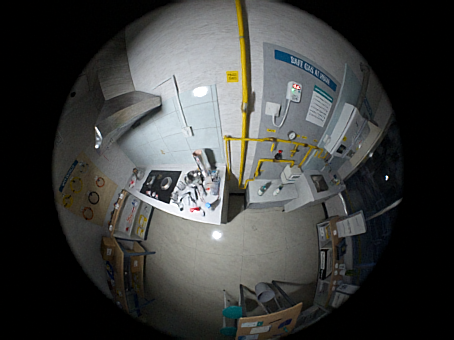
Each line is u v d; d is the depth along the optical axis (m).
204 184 0.769
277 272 0.463
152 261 0.481
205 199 0.670
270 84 0.263
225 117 0.499
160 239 0.886
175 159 0.857
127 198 0.769
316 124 0.352
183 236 1.020
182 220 1.225
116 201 0.492
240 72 0.243
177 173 0.872
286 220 1.083
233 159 0.821
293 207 0.909
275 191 0.831
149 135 0.567
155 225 1.064
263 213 1.258
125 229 0.446
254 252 0.822
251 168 0.887
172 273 0.445
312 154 0.609
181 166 0.946
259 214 1.257
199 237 1.037
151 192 0.701
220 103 0.419
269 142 0.602
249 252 0.835
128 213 0.699
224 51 0.130
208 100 0.395
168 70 0.172
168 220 1.191
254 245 0.907
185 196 0.657
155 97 0.276
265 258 0.711
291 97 0.267
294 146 0.581
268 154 0.702
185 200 0.642
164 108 0.393
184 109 0.431
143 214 1.078
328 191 0.534
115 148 0.516
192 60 0.160
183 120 0.489
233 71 0.240
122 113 0.112
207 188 0.734
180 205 0.608
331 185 0.567
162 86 0.254
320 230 0.632
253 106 0.416
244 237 1.023
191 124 0.533
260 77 0.250
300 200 0.785
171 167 0.960
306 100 0.255
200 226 1.173
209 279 0.496
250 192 0.943
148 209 1.183
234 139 0.521
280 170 0.864
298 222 0.987
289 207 1.013
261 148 0.661
